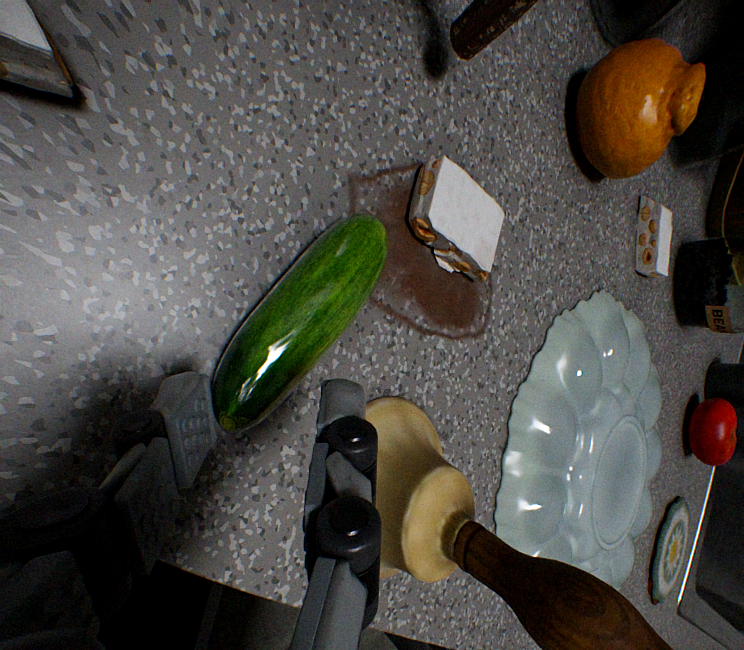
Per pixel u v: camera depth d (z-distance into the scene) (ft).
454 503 0.606
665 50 0.811
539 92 0.885
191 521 0.572
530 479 0.952
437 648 1.322
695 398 1.645
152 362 0.519
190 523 0.571
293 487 0.659
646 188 1.214
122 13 0.470
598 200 1.060
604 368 1.056
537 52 0.868
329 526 0.256
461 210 0.694
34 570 0.214
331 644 0.205
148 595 2.367
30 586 0.208
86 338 0.471
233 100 0.533
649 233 1.163
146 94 0.479
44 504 0.240
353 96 0.637
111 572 0.252
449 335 0.813
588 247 1.054
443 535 0.584
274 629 3.773
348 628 0.225
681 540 1.659
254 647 3.671
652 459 1.259
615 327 1.054
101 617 0.254
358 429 0.336
